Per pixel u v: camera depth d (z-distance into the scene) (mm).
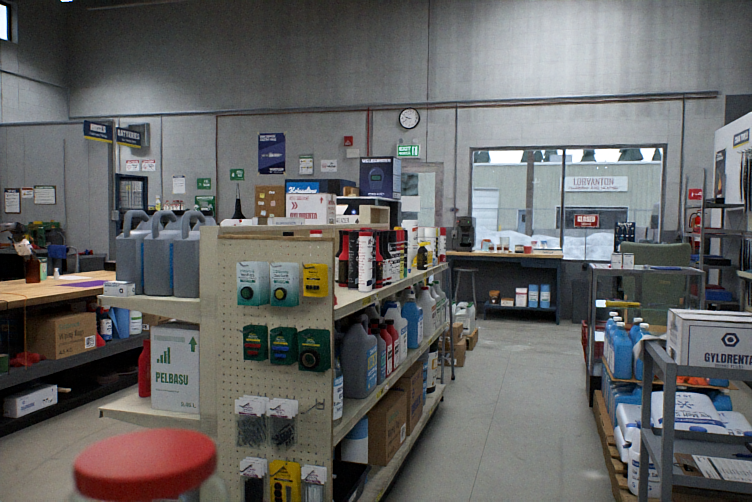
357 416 2192
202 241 2040
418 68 8484
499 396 4476
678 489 1992
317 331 1848
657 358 1998
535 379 4968
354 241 2432
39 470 3078
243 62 9215
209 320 2047
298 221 2870
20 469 3087
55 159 7293
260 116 9181
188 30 9446
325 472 1886
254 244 1957
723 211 6917
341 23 8760
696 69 7530
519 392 4587
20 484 2916
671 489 1865
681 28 7554
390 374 2714
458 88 8345
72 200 7254
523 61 8092
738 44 7391
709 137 7527
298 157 9030
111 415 2179
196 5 9387
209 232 2031
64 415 3925
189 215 2137
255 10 9119
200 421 2076
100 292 4190
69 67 10089
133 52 9737
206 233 2034
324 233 2995
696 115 7555
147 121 9728
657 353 2002
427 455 3341
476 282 8407
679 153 7628
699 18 7493
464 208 8403
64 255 6573
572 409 4190
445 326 4084
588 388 4355
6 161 7497
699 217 7486
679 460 2037
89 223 7202
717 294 6266
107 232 7139
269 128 9150
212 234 2028
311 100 8944
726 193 6946
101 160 7113
